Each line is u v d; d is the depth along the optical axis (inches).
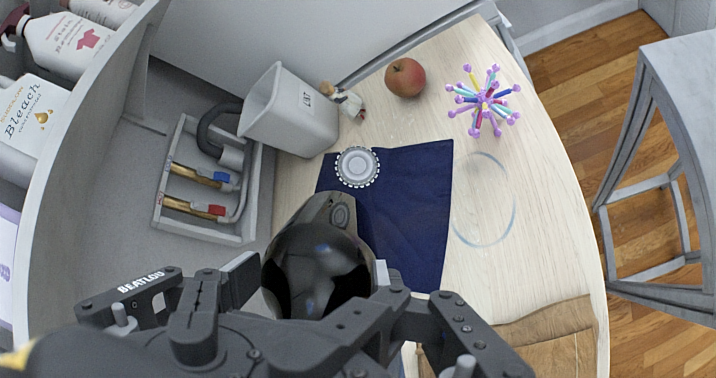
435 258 13.01
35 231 3.40
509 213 11.14
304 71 20.97
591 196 32.00
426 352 3.37
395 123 17.59
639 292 11.83
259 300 20.59
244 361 1.99
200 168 17.66
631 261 23.97
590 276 7.63
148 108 17.38
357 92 21.38
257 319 2.82
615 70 30.30
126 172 14.79
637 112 9.46
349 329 2.41
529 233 10.21
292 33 17.33
